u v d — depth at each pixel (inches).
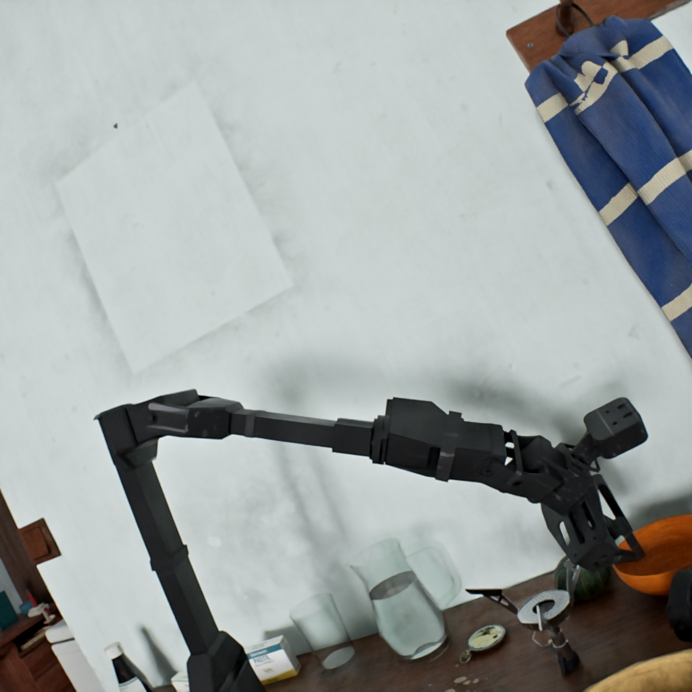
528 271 28.32
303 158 31.02
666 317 26.58
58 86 35.34
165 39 32.83
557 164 27.48
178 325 33.97
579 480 19.39
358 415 31.36
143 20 33.18
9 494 39.44
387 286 30.37
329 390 31.70
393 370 30.64
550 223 27.83
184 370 34.10
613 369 27.51
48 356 37.07
